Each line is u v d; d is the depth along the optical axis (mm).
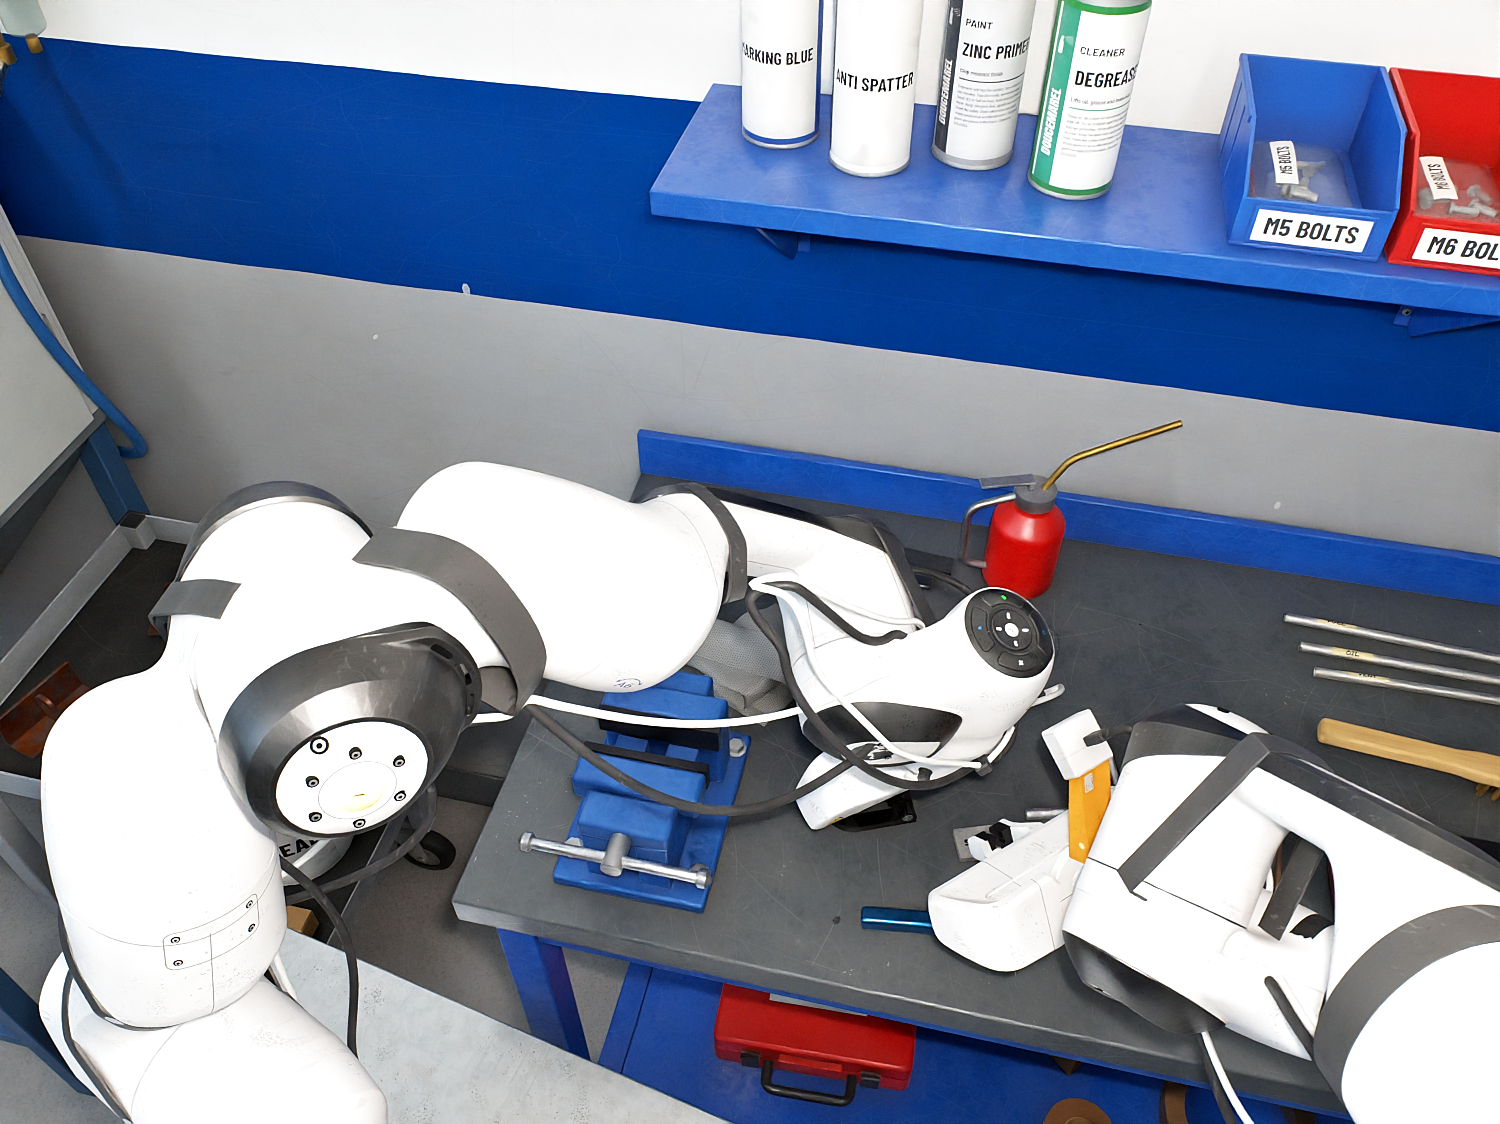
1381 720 1159
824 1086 1556
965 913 827
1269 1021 666
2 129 1297
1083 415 1241
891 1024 1543
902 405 1286
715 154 968
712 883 1037
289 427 1533
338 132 1203
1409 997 463
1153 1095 1547
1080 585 1286
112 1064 703
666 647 662
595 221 1209
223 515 623
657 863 949
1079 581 1290
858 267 1178
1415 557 1243
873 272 1178
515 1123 1040
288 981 786
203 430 1575
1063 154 893
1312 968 662
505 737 1944
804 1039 1530
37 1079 1775
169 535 1555
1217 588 1282
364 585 580
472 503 592
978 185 932
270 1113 679
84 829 566
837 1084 1558
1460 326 953
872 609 833
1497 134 926
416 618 572
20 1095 1759
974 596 818
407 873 2017
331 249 1311
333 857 1769
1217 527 1275
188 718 581
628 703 1044
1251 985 659
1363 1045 474
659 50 1067
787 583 738
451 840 2062
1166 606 1264
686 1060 1580
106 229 1365
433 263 1293
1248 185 841
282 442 1556
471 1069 1073
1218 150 973
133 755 565
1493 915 481
